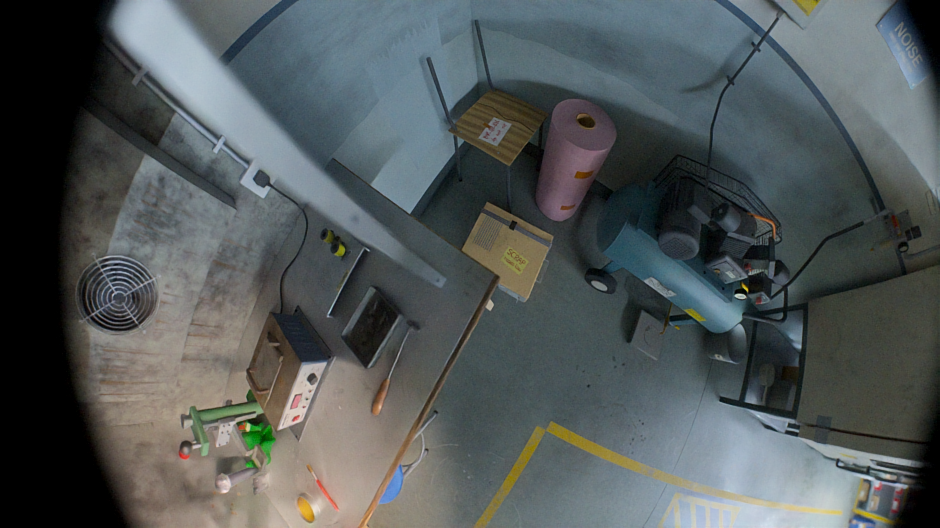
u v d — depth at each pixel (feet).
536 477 3.081
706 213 1.854
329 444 1.185
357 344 1.441
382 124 2.453
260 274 1.467
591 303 4.016
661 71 1.979
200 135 0.577
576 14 1.996
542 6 2.099
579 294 4.062
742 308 2.308
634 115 2.719
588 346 3.790
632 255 2.827
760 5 0.721
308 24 1.005
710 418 3.247
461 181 4.701
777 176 1.697
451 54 2.816
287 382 1.028
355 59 1.623
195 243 0.665
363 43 1.589
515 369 3.666
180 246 0.550
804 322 2.021
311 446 1.153
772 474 2.449
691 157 2.581
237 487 0.670
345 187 1.847
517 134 3.250
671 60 1.795
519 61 3.027
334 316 1.499
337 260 1.553
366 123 2.214
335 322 1.486
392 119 2.563
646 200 2.616
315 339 1.414
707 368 3.588
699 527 2.385
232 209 0.912
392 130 2.667
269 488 0.915
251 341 1.349
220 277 1.025
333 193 0.468
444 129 3.742
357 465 1.163
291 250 1.647
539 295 4.047
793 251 2.058
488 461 3.165
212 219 0.767
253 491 0.741
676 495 2.770
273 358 1.051
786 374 2.649
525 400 3.511
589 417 3.413
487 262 3.559
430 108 3.121
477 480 3.043
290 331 1.222
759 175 1.915
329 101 1.626
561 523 2.762
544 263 4.220
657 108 2.400
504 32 2.681
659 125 2.575
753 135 1.665
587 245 4.343
